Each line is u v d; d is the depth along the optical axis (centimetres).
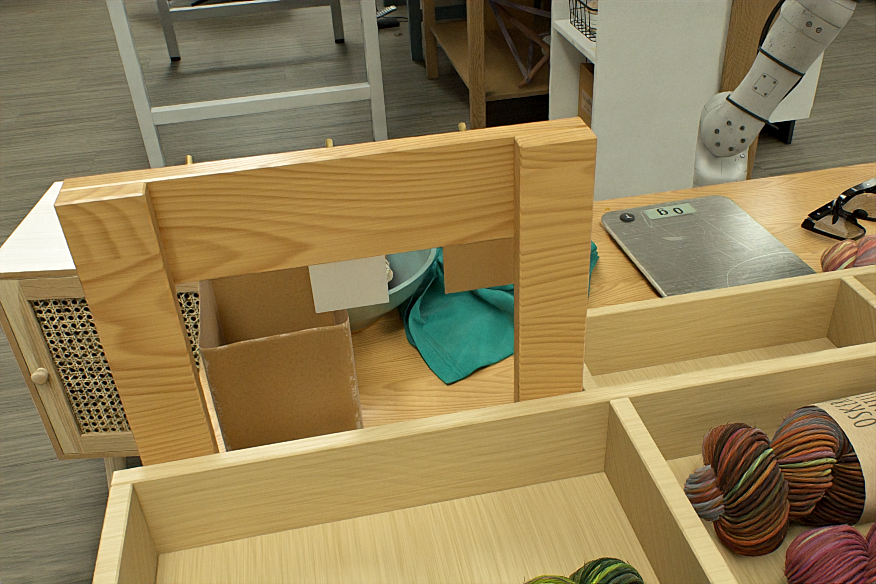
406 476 50.1
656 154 235.4
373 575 47.5
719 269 90.0
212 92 347.3
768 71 137.1
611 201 107.9
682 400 51.3
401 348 83.9
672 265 91.1
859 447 45.6
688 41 218.8
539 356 48.7
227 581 47.6
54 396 134.6
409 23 360.9
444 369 80.4
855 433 46.1
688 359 79.4
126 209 38.9
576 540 48.9
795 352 79.6
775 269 89.5
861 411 47.3
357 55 379.5
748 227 97.2
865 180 109.3
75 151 302.0
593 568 40.2
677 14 214.2
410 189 42.8
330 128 309.5
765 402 52.8
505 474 51.7
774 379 51.8
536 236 44.2
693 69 223.5
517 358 49.1
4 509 159.9
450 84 342.6
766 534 44.4
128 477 46.5
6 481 166.0
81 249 39.5
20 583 145.5
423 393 78.0
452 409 76.0
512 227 45.2
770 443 49.9
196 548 49.7
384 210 43.1
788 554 42.5
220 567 48.4
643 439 47.1
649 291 90.3
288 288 70.7
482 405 76.2
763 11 216.4
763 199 106.4
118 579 41.0
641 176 238.3
